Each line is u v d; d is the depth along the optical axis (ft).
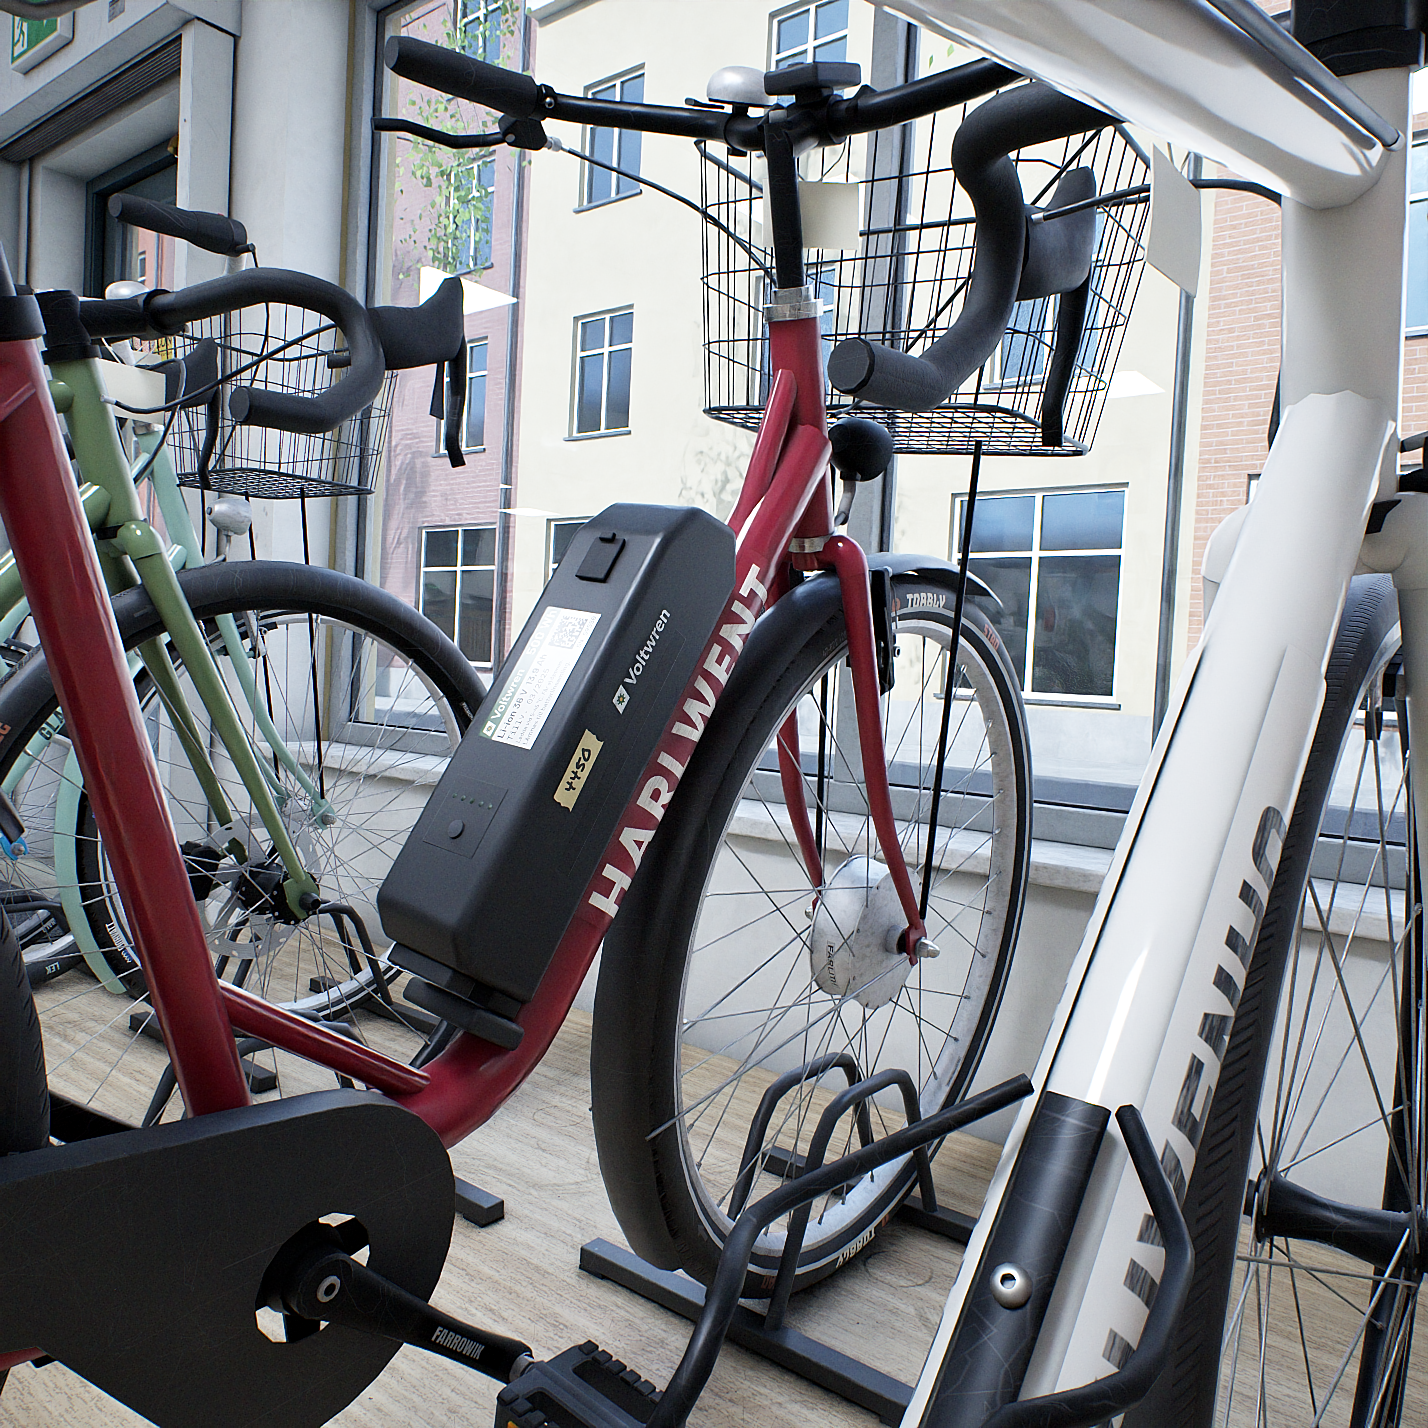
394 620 4.205
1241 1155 1.123
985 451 3.549
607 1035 2.785
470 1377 3.169
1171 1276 0.719
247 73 9.055
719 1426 3.015
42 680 3.268
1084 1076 0.932
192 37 8.870
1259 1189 1.963
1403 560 1.428
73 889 4.925
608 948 2.794
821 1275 3.677
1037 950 4.926
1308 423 1.383
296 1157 1.903
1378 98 1.302
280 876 4.016
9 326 1.504
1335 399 1.393
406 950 2.329
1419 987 2.660
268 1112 1.889
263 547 8.879
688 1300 3.483
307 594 3.924
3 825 1.566
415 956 2.308
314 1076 5.334
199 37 8.888
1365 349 1.377
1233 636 1.195
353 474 9.128
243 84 9.093
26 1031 1.664
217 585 3.657
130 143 10.917
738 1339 3.364
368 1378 2.102
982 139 1.909
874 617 3.202
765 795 6.507
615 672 2.392
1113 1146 0.888
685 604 2.532
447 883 2.252
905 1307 3.627
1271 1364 3.415
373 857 7.959
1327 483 1.305
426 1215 2.150
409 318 3.298
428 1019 6.019
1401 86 1.306
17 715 3.223
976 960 4.515
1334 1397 3.269
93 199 11.804
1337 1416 3.183
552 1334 3.389
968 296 2.180
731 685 2.920
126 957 5.136
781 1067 5.771
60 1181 1.603
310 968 7.123
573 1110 5.081
